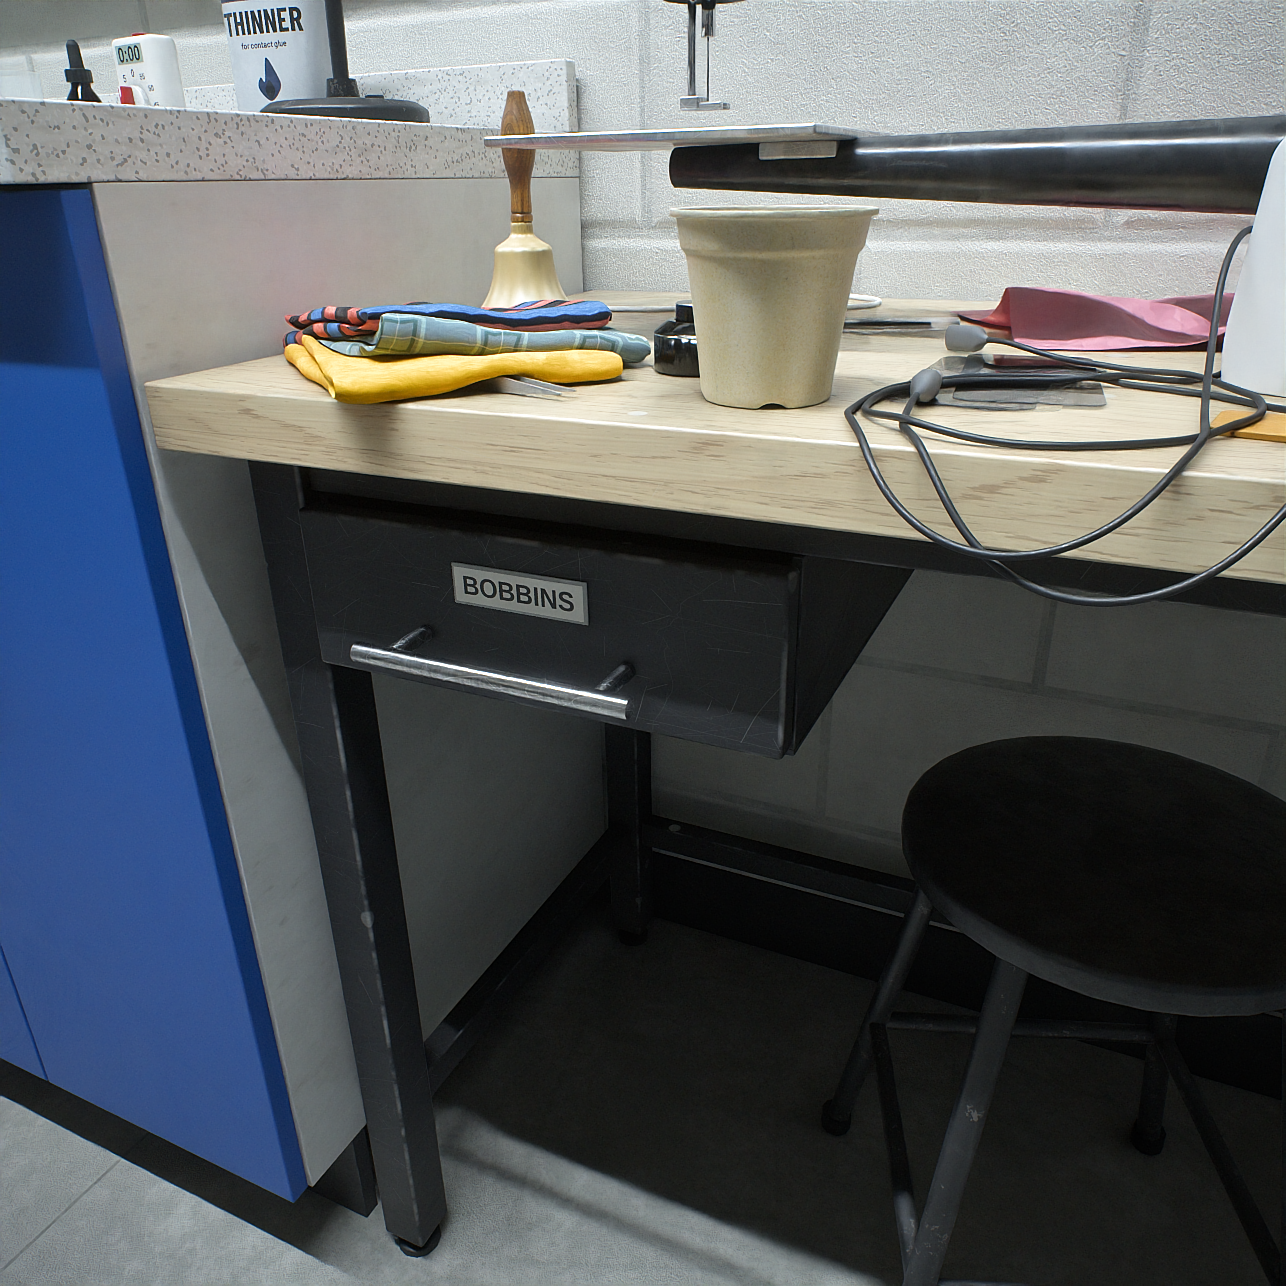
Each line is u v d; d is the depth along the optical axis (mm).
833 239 433
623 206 973
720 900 1246
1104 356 590
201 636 648
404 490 578
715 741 530
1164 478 358
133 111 547
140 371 577
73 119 518
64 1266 892
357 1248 903
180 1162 986
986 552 371
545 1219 926
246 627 681
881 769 1085
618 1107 1037
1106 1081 1055
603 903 1331
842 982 1192
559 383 532
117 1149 1001
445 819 941
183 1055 814
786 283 439
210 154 595
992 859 649
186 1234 918
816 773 1122
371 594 595
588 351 538
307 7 897
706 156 651
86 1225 927
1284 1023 615
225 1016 762
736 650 503
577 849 1213
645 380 544
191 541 629
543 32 942
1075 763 753
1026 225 834
